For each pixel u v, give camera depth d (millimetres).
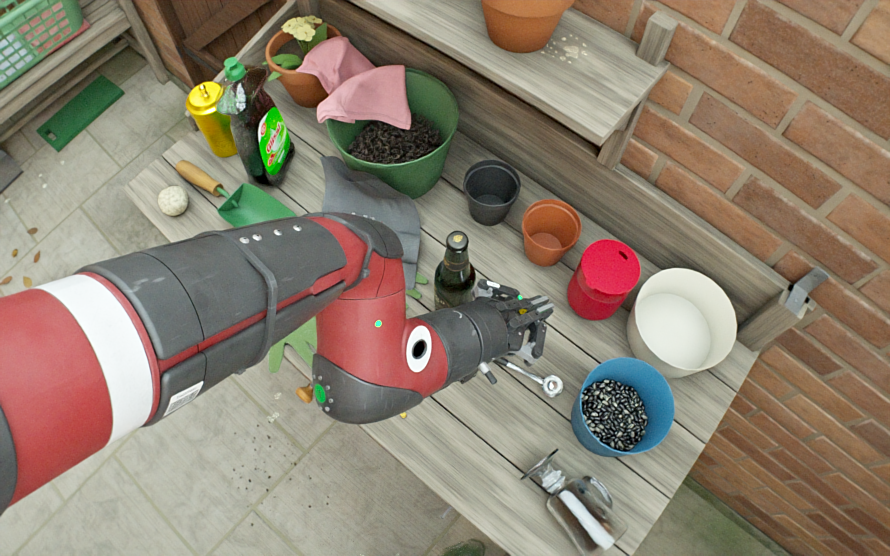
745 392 1060
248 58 1062
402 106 983
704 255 831
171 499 1544
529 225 927
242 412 1669
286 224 390
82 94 2262
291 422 1657
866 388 794
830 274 708
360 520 1529
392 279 490
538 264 933
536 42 632
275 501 1551
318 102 1081
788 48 537
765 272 763
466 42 659
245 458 1606
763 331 809
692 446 799
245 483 1572
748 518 1483
